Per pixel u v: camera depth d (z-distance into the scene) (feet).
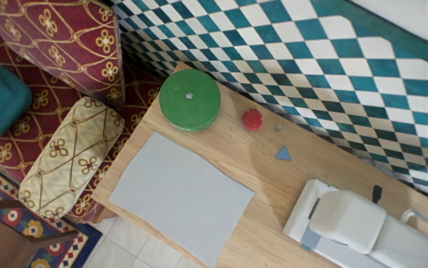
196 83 2.702
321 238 2.382
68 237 4.555
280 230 2.640
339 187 2.721
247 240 2.621
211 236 2.627
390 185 2.724
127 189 2.715
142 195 2.704
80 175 3.197
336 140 2.819
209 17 2.078
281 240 2.622
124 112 3.794
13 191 5.079
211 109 2.651
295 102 2.550
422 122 1.821
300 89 2.300
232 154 2.787
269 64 2.210
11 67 3.907
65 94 3.835
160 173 2.747
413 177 2.612
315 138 2.820
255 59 2.254
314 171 2.753
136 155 2.782
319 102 2.327
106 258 4.867
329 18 1.486
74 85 3.441
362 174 2.746
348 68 1.762
